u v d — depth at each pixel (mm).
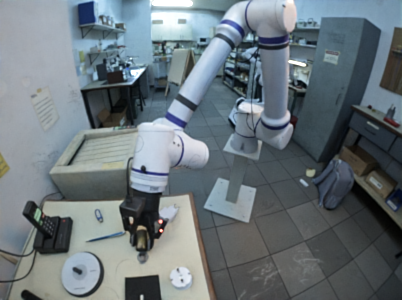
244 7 479
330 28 1370
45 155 533
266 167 1831
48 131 563
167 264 363
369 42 1095
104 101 2673
